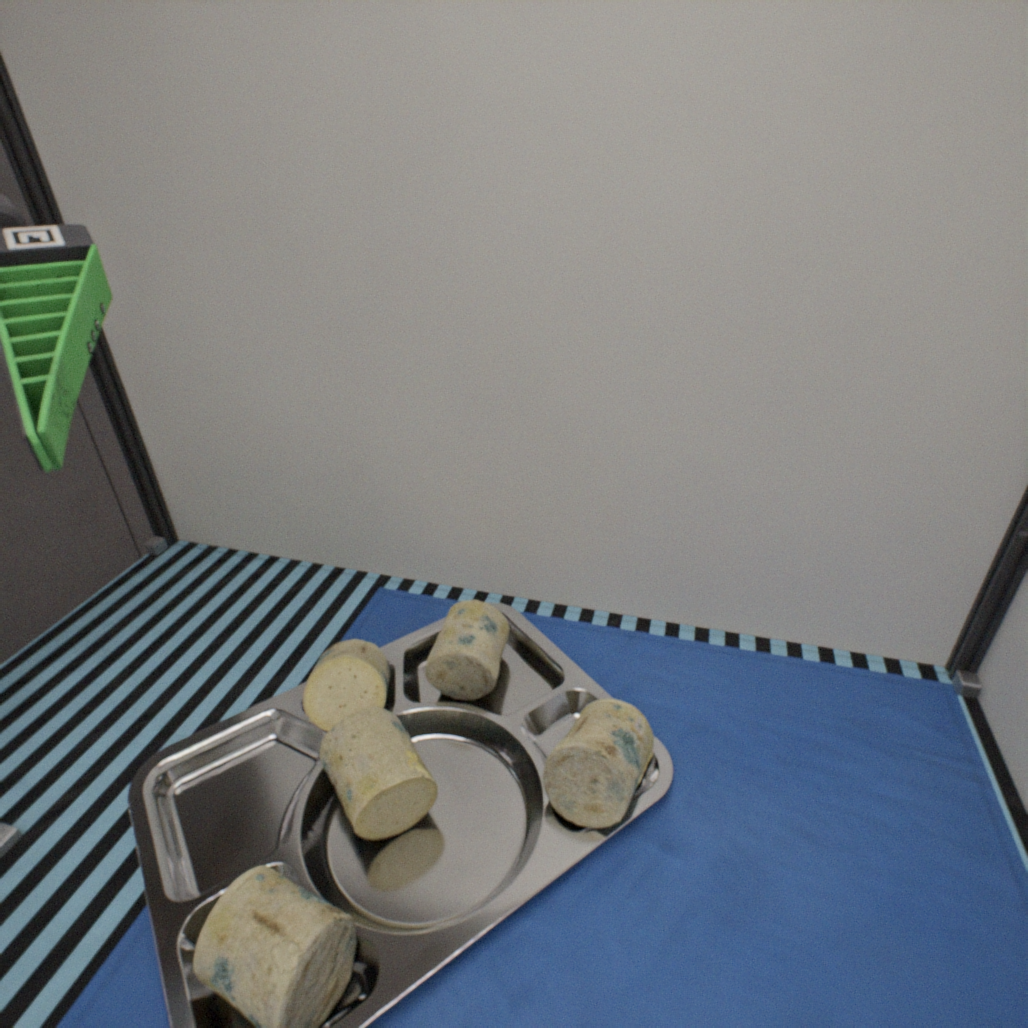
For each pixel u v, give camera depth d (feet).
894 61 1.423
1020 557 1.856
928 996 1.366
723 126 1.568
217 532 2.825
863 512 1.970
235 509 2.720
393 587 2.602
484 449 2.230
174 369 2.425
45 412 0.627
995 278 1.574
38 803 1.800
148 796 1.724
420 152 1.791
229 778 1.849
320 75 1.760
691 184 1.650
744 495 2.051
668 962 1.428
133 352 2.438
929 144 1.479
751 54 1.484
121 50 1.875
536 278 1.882
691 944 1.458
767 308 1.751
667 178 1.658
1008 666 1.894
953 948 1.443
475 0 1.577
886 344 1.715
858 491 1.941
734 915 1.509
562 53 1.583
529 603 2.501
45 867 1.644
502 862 1.625
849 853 1.629
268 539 2.758
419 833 1.696
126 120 1.978
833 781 1.805
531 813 1.718
